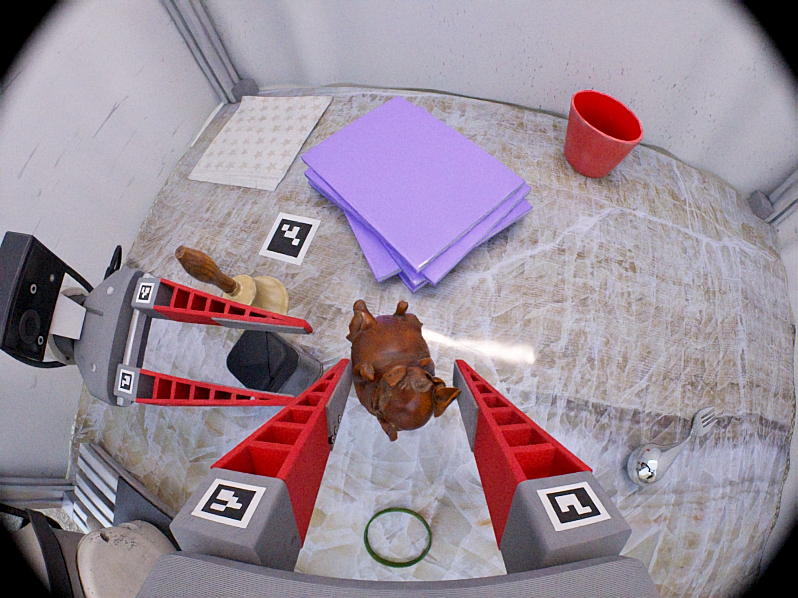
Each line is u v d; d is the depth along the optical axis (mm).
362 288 388
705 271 346
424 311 372
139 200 458
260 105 535
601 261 369
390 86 510
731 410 278
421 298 377
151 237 463
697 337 319
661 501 261
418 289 381
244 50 469
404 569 278
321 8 378
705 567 207
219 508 54
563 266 372
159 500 314
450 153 376
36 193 252
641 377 317
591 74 363
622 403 311
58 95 226
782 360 277
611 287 356
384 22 384
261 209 446
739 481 240
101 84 292
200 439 345
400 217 351
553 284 366
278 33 432
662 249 364
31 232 261
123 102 350
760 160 300
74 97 255
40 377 296
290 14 384
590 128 327
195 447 342
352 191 370
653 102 348
